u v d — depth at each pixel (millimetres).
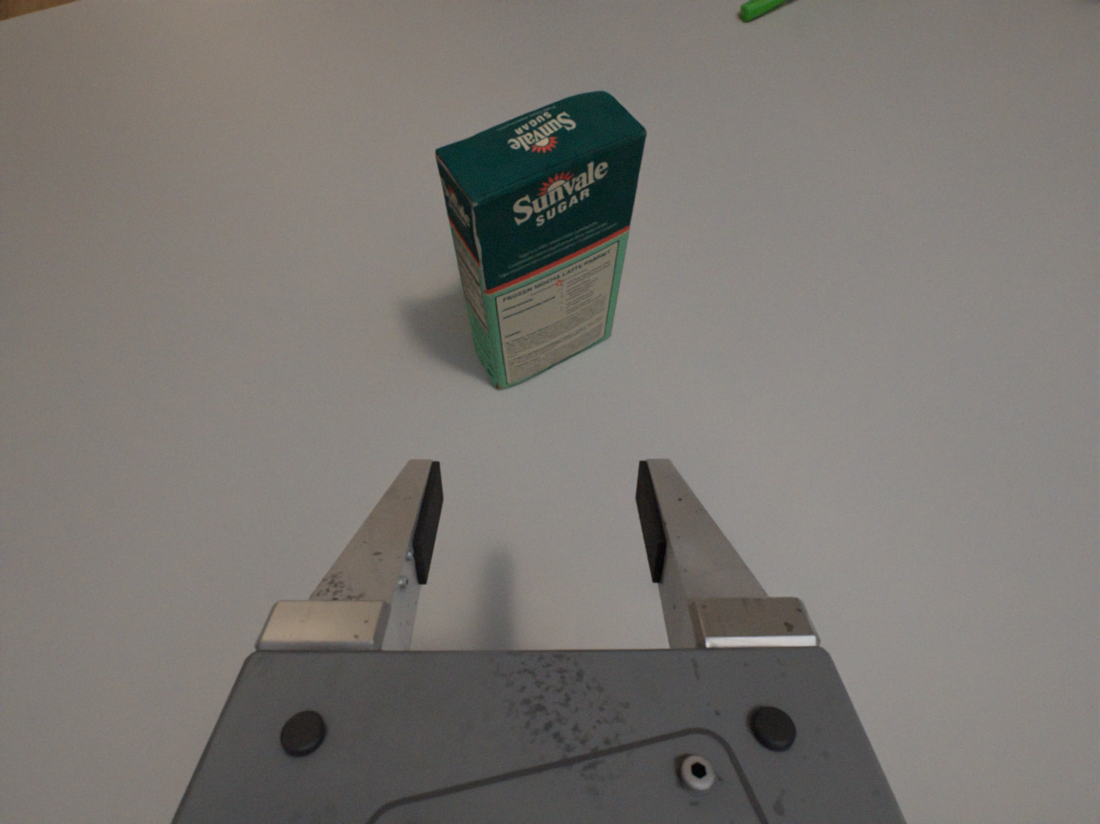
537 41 575
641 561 356
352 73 554
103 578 350
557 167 258
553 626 340
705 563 130
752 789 79
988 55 571
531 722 87
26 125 525
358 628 110
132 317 432
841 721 87
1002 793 303
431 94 540
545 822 76
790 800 78
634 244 463
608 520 367
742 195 486
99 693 323
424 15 594
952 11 603
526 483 377
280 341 423
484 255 280
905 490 376
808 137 517
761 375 412
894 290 445
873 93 544
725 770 81
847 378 411
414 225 471
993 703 322
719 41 576
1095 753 310
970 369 415
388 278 448
